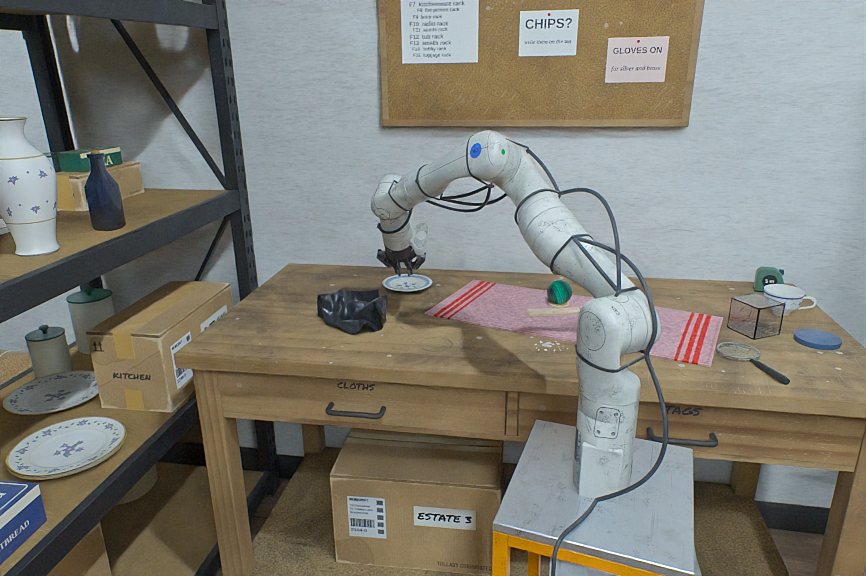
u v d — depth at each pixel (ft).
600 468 3.262
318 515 6.179
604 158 5.825
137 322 5.417
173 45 6.161
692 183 5.768
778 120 5.480
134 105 6.435
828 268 5.818
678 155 5.709
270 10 5.894
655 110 5.518
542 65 5.551
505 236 6.230
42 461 4.691
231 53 5.923
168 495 6.916
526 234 3.536
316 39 5.910
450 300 5.495
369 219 6.413
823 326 4.907
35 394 5.690
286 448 7.559
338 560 5.594
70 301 6.346
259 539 5.885
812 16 5.188
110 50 6.286
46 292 3.826
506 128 5.884
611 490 3.280
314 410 4.662
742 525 5.989
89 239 4.485
